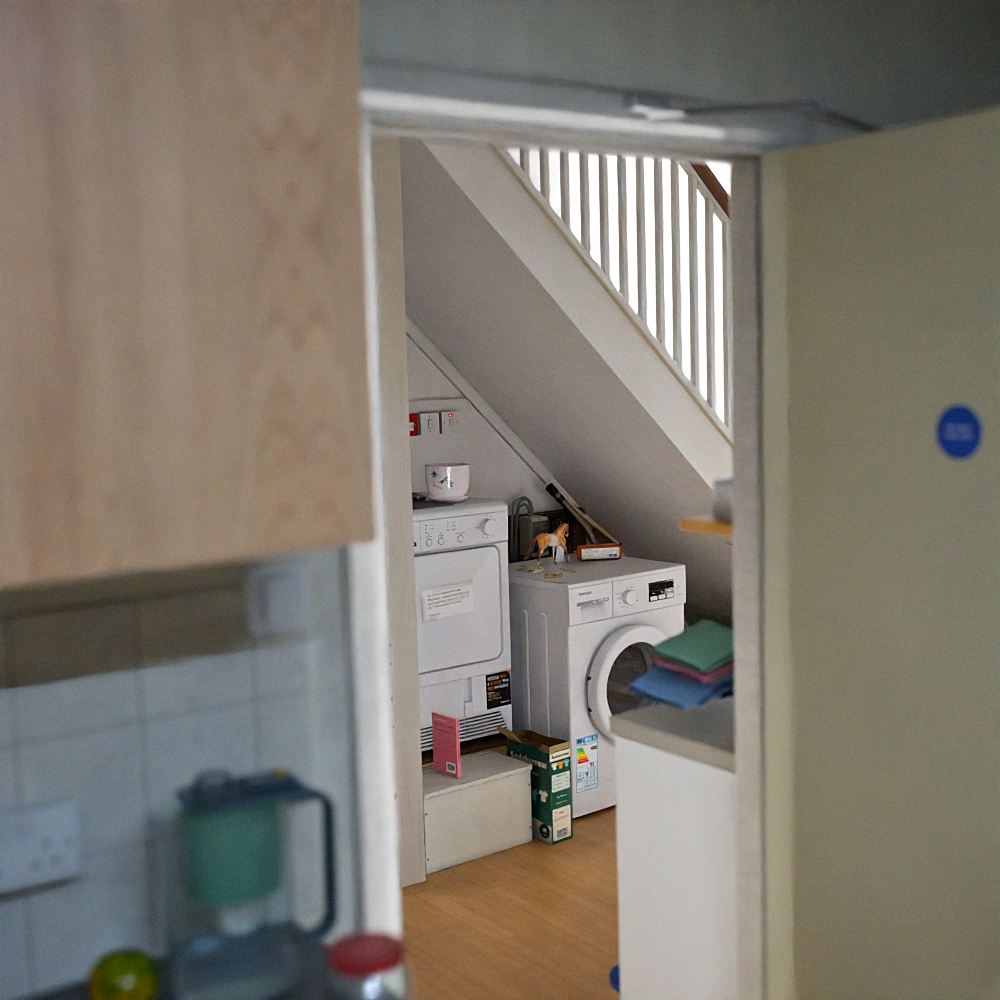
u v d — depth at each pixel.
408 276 4.878
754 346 2.308
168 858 1.681
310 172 1.382
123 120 1.265
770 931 2.343
